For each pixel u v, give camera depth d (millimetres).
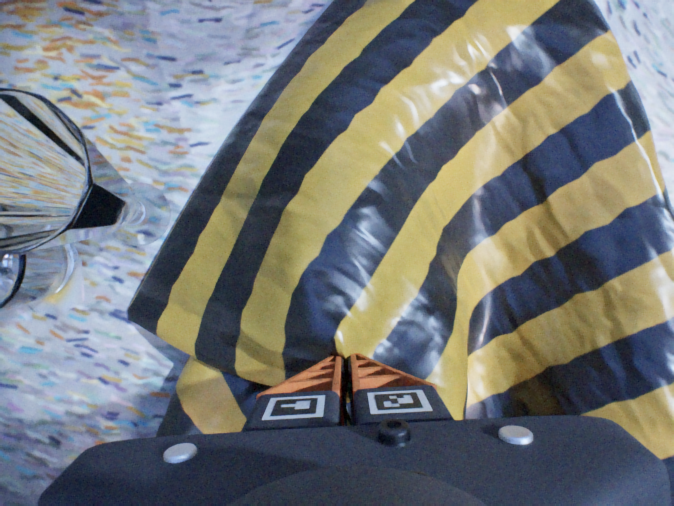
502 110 238
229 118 257
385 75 220
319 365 162
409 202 212
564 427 83
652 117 268
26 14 254
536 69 229
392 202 204
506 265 254
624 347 214
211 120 257
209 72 257
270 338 195
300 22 260
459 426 86
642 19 270
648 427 203
